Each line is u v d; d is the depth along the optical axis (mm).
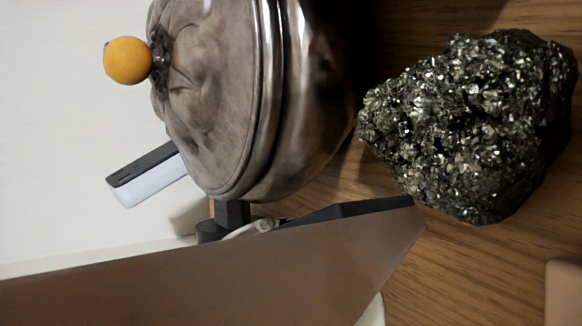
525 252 170
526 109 139
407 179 169
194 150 228
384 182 228
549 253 162
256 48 187
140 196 324
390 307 232
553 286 152
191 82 208
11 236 427
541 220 164
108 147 450
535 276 168
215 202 324
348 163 250
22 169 423
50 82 423
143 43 220
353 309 55
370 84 229
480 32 177
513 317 176
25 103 417
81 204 447
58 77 425
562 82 139
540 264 166
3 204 421
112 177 338
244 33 191
